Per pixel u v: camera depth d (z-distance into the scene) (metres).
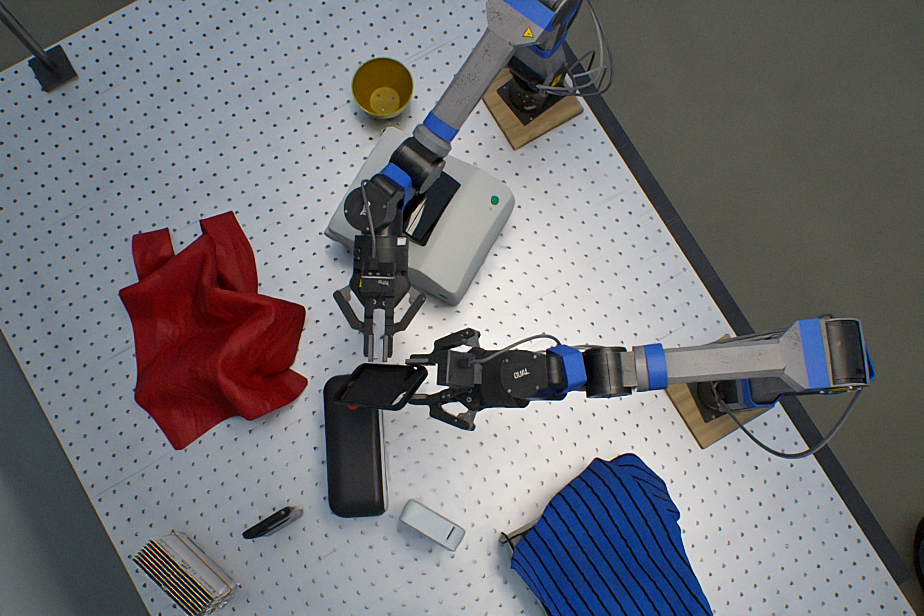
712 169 2.473
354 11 1.761
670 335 1.667
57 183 1.704
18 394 2.249
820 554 1.608
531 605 1.592
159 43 1.748
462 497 1.620
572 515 1.492
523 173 1.713
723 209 2.456
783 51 2.527
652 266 1.687
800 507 1.621
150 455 1.628
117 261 1.682
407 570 1.600
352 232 1.564
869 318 2.412
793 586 1.600
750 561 1.606
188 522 1.622
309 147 1.718
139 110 1.727
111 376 1.649
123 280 1.676
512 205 1.595
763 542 1.611
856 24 2.540
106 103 1.729
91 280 1.676
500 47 1.309
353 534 1.609
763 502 1.622
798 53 2.526
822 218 2.454
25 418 2.206
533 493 1.622
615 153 1.720
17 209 1.696
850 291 2.423
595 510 1.489
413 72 1.742
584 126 1.728
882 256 2.439
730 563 1.605
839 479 1.632
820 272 2.431
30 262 1.681
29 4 2.534
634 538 1.490
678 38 2.531
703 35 2.532
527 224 1.697
